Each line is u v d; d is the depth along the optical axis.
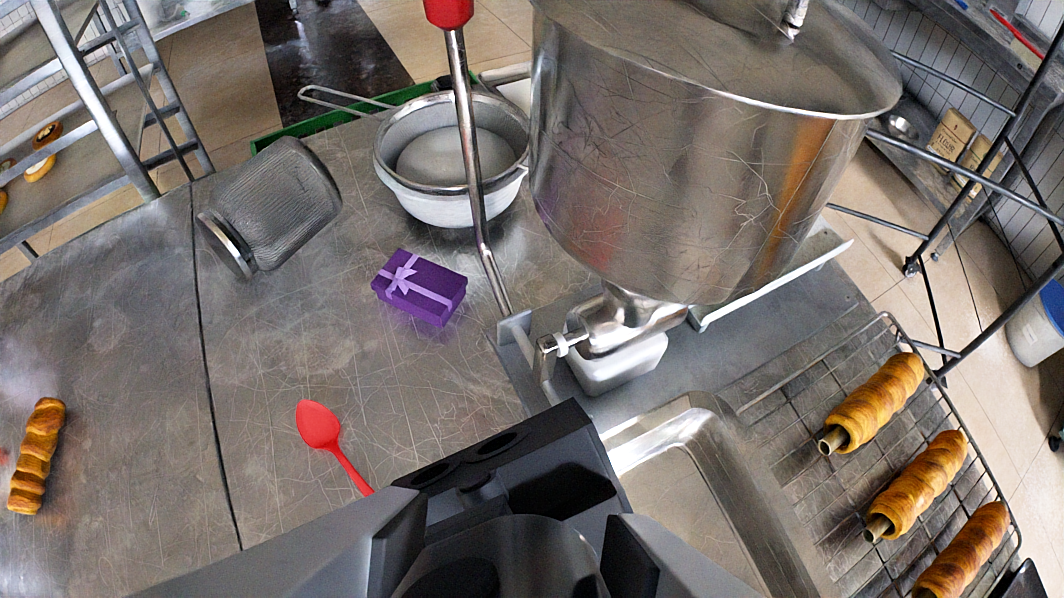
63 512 0.393
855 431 0.342
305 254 0.549
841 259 1.550
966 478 0.354
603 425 0.419
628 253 0.221
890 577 0.308
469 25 2.478
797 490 0.380
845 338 0.433
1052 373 1.195
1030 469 1.028
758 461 0.337
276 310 0.511
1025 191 1.361
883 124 1.658
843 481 0.378
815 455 0.395
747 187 0.169
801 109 0.131
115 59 2.398
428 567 0.094
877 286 1.480
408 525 0.076
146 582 0.362
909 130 1.581
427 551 0.102
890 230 1.618
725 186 0.171
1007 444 1.097
